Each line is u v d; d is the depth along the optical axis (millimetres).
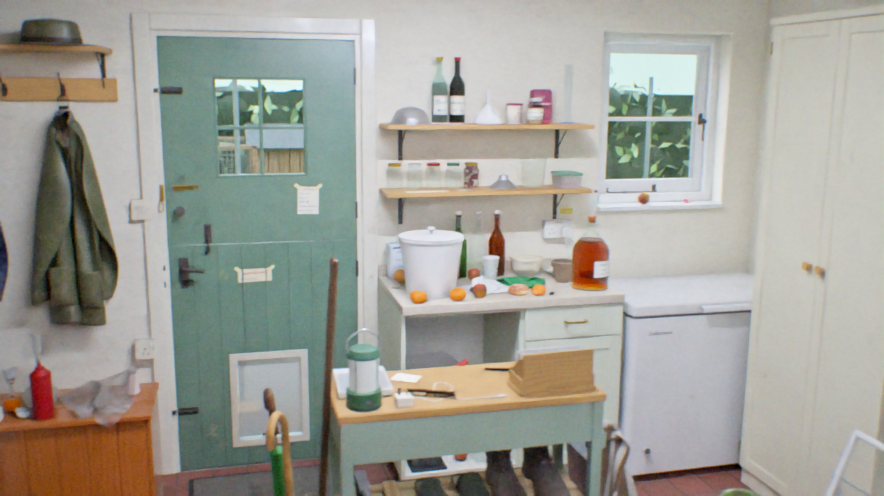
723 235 4430
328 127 3805
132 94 3570
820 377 3315
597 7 4020
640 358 3740
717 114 4384
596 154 4161
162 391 3819
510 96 3993
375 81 3800
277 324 3915
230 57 3642
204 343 3846
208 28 3579
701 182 4476
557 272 3855
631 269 4331
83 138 3495
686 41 4276
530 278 3849
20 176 3520
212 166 3709
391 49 3811
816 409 3345
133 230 3675
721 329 3819
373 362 2357
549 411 2508
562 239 4199
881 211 2969
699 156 4451
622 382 3814
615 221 4255
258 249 3828
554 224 4131
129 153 3612
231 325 3862
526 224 4136
